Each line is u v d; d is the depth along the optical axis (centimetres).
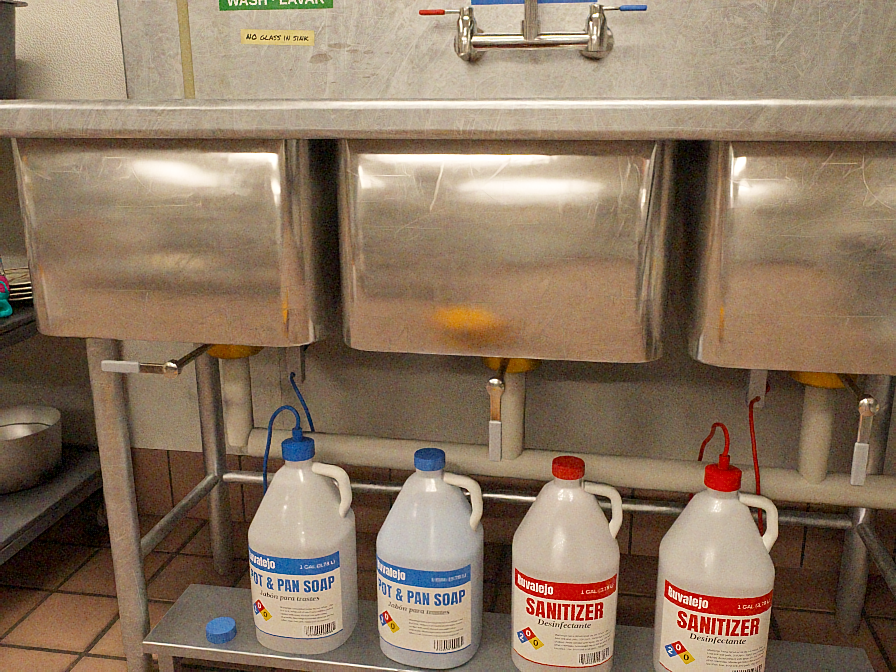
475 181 98.3
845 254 93.5
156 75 150.1
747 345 98.0
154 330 110.6
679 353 156.6
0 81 147.1
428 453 118.5
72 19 159.5
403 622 118.2
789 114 86.5
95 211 107.5
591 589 112.1
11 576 161.9
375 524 176.8
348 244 103.6
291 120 95.5
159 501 184.4
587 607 112.8
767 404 156.4
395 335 105.0
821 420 118.1
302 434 121.3
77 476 166.8
